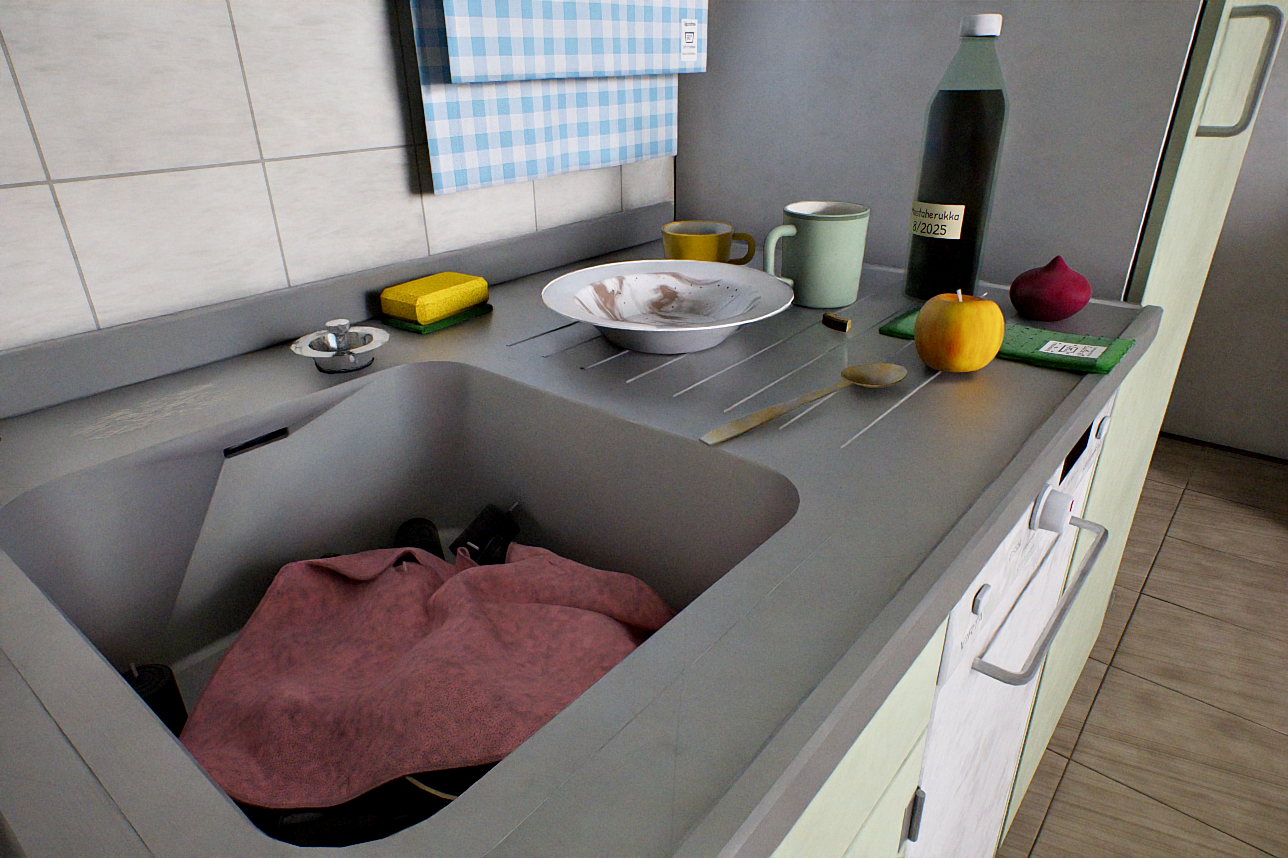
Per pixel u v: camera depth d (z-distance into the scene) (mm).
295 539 612
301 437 597
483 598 528
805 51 913
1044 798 1325
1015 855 1233
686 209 1093
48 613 366
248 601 594
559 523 633
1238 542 1990
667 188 1075
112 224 590
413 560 631
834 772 388
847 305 779
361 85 707
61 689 322
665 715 305
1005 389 588
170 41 588
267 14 634
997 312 589
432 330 724
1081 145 773
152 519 529
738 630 348
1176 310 1038
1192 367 2416
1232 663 1607
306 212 699
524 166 819
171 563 545
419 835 259
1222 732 1448
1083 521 768
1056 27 754
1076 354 629
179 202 620
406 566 572
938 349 596
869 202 925
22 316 564
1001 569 571
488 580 537
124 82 573
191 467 540
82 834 263
